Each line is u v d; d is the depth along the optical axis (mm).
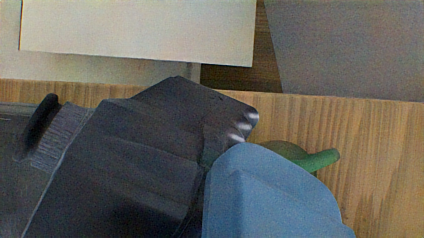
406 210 563
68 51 915
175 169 164
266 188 142
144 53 1068
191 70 1391
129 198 148
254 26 1386
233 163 147
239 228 123
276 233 129
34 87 702
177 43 1147
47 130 182
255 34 1389
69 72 962
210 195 142
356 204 580
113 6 987
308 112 591
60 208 150
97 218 150
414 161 558
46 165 187
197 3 1187
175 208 150
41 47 869
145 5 1055
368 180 574
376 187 572
